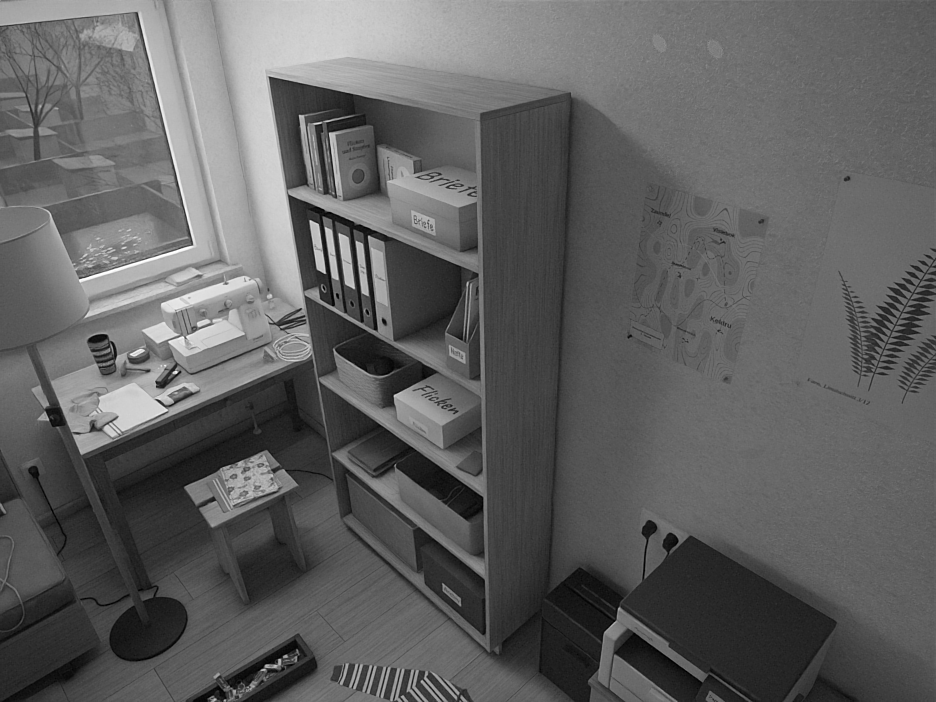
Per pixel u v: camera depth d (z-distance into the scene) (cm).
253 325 285.0
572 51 161.0
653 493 197.3
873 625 159.7
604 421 200.9
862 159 124.3
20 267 170.4
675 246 160.5
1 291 169.1
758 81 132.6
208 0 274.2
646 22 144.8
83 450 233.8
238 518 254.2
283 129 212.9
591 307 187.7
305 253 235.1
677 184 154.2
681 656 156.2
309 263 237.8
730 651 153.4
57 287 180.0
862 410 141.7
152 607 265.4
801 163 132.6
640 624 163.0
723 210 148.3
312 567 283.7
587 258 182.0
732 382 163.5
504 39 174.3
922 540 143.2
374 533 286.7
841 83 122.1
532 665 243.3
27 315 174.5
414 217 183.6
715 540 186.6
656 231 162.8
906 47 112.7
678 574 172.4
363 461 265.7
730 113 139.1
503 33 173.8
